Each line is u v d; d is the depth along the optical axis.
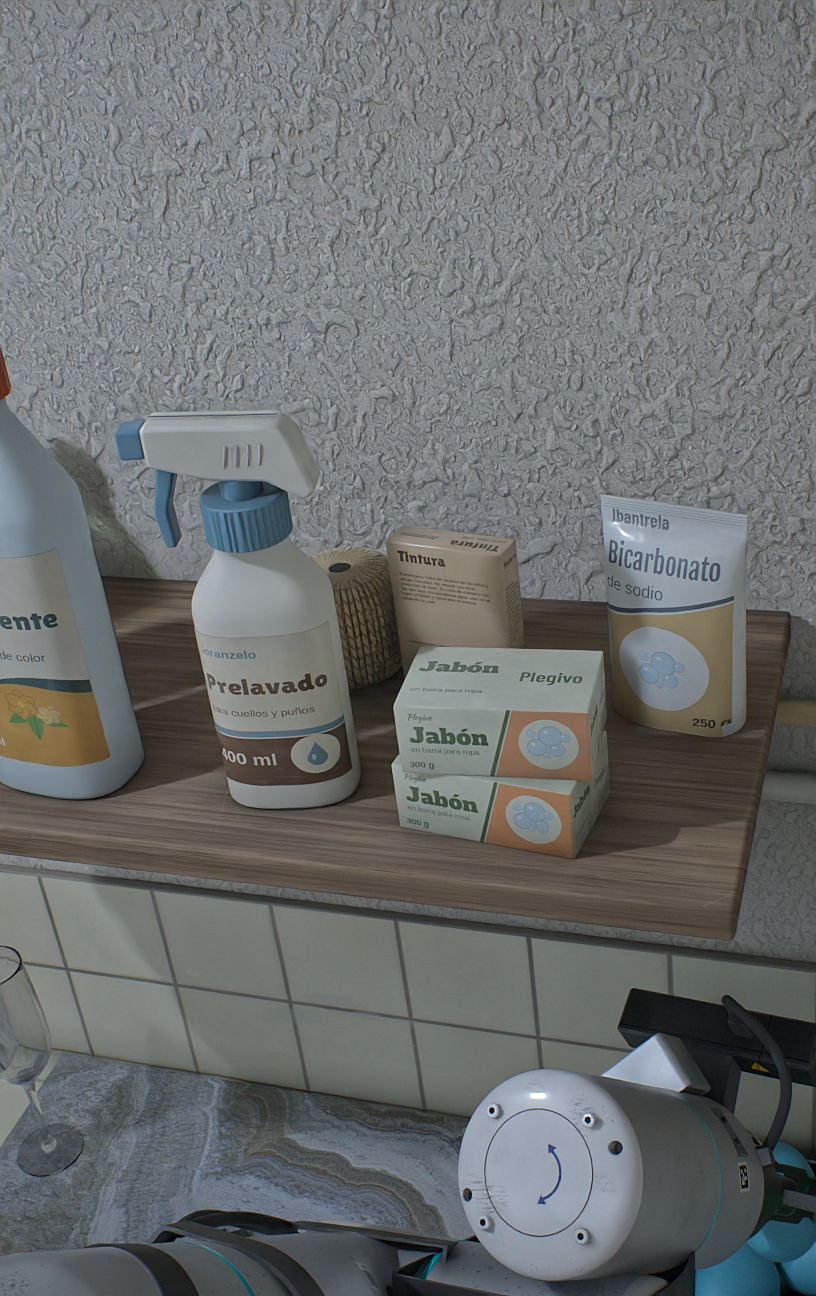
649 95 0.831
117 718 0.855
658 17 0.809
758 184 0.838
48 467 0.788
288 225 0.936
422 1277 0.765
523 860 0.774
